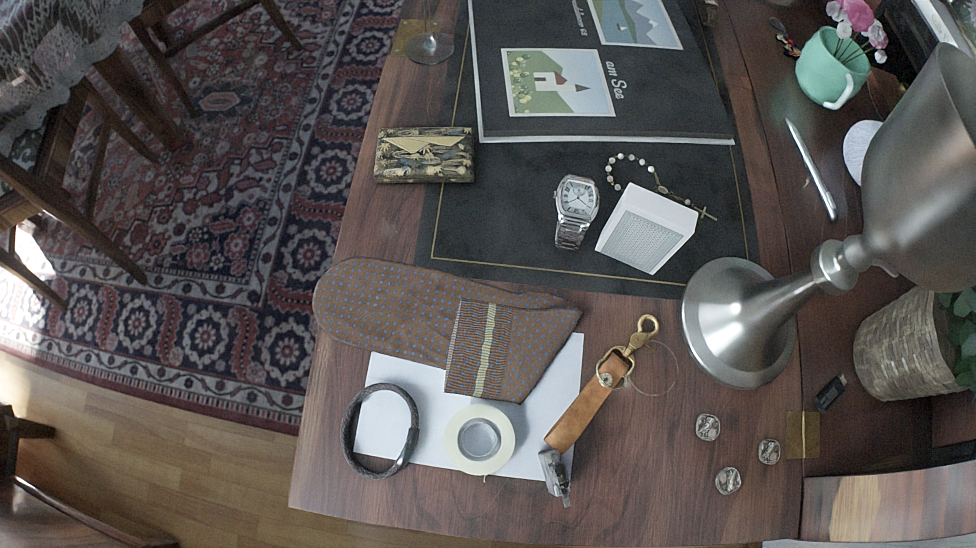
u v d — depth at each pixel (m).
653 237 0.358
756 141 0.467
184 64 1.610
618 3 0.529
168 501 1.054
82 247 1.328
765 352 0.356
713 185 0.445
